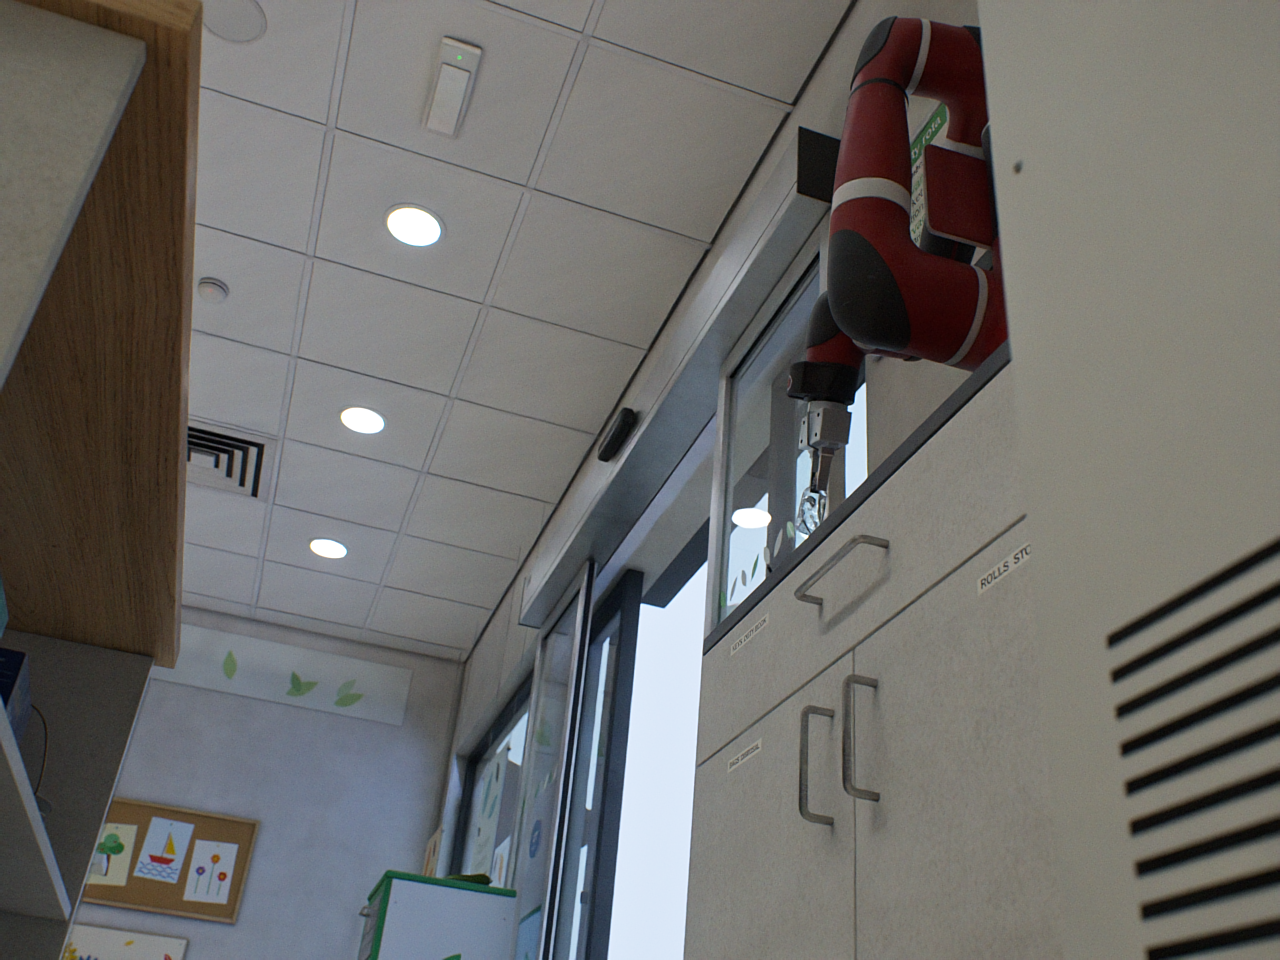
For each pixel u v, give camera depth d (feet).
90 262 3.523
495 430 16.480
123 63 2.767
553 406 15.868
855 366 6.130
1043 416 2.013
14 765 3.474
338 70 11.408
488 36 10.949
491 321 14.458
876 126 5.388
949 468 4.012
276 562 20.563
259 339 15.141
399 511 18.627
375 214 13.048
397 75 11.413
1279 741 1.379
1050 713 1.800
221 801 20.943
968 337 5.180
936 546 3.969
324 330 14.878
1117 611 1.709
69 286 3.627
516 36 10.924
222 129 12.183
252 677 22.098
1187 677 1.543
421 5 10.725
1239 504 1.530
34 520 4.961
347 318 14.636
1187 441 1.653
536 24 10.785
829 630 4.611
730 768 5.243
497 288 13.929
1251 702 1.433
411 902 12.443
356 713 22.419
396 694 22.839
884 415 7.781
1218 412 1.608
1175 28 1.917
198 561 20.714
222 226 13.413
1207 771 1.473
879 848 3.851
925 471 4.171
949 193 5.412
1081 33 2.198
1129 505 1.740
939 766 3.626
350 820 21.506
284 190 12.851
